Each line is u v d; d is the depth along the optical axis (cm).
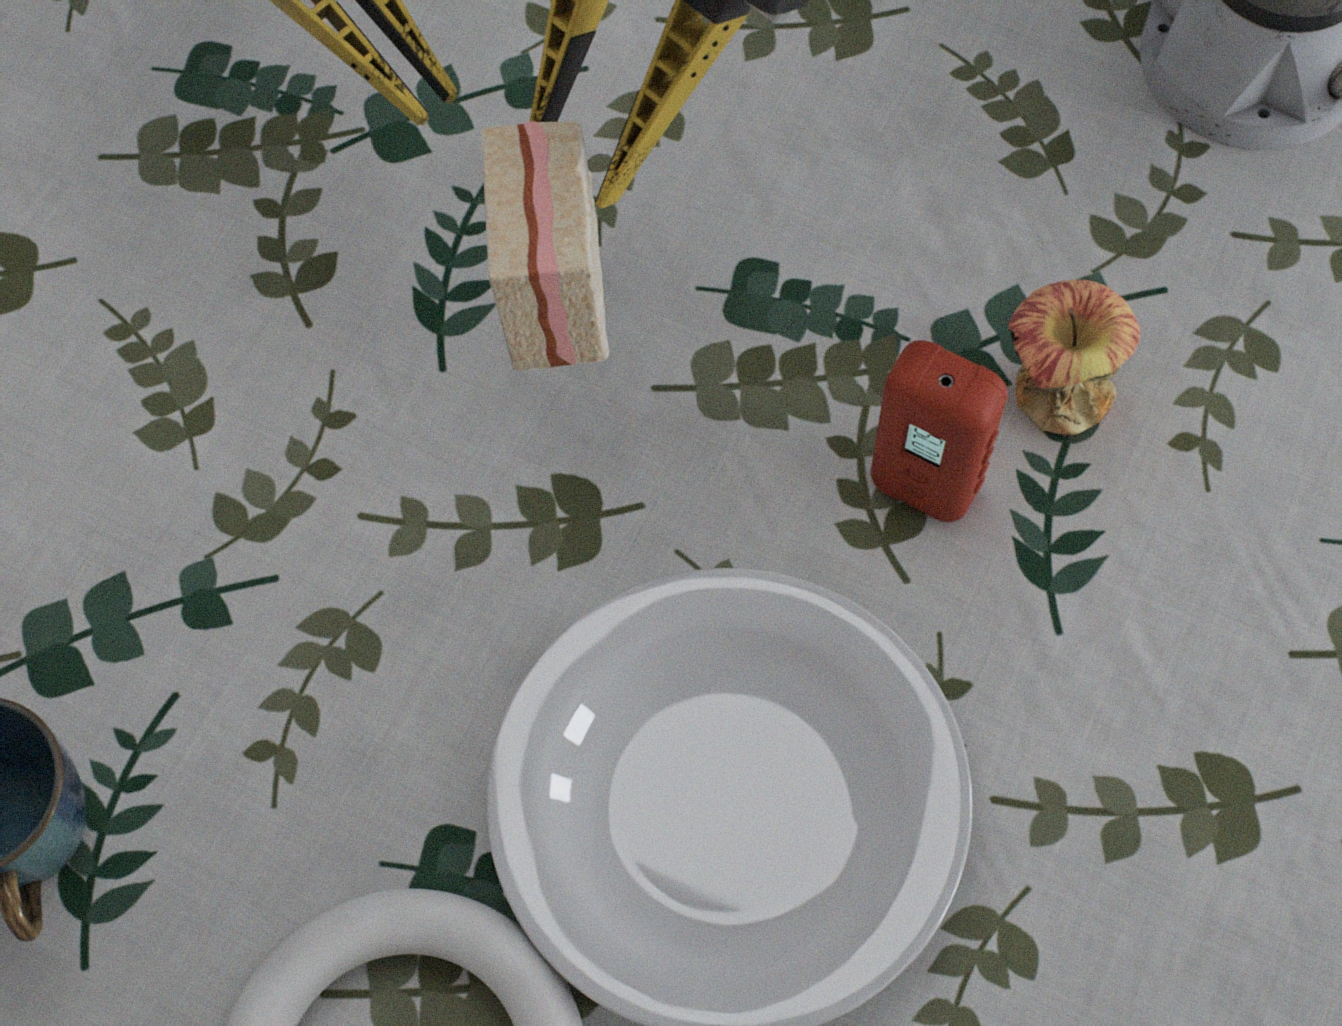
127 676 96.3
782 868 90.6
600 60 111.3
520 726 91.4
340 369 103.3
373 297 105.1
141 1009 89.4
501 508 99.6
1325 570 96.9
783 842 91.1
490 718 94.9
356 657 96.4
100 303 105.4
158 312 105.1
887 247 105.5
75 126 110.4
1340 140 107.6
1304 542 97.6
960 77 110.1
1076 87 109.6
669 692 94.2
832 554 98.0
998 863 91.2
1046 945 89.5
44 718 95.5
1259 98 105.5
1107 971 88.9
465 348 103.6
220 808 93.3
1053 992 88.6
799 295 104.4
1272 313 103.1
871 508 99.0
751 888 90.2
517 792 90.1
